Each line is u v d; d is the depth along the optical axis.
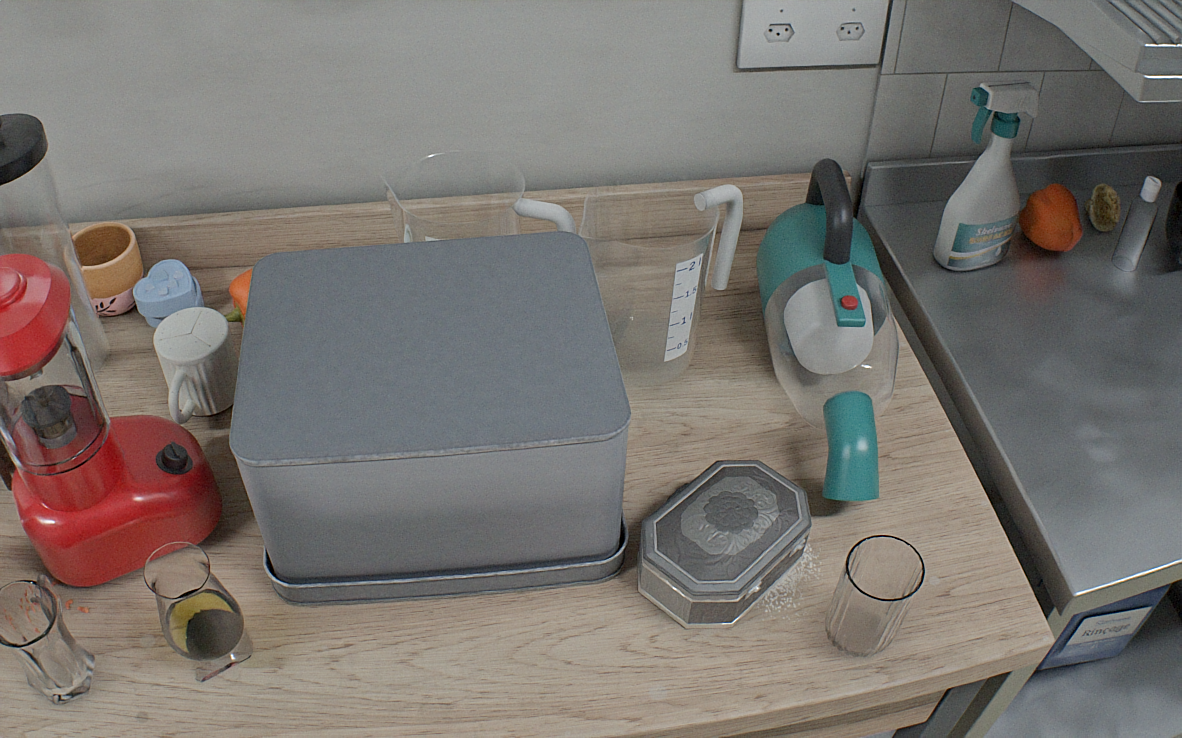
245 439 0.727
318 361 0.798
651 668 0.773
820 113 1.213
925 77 1.193
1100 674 1.385
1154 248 1.196
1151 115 1.274
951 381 1.041
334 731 0.716
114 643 0.764
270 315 0.842
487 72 1.127
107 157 1.120
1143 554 0.807
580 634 0.801
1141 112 1.269
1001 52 1.185
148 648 0.765
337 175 1.178
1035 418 0.963
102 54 1.047
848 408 0.893
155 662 0.754
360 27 1.076
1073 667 1.405
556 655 0.784
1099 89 1.237
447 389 0.776
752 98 1.189
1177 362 1.018
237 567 0.845
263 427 0.738
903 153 1.255
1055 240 1.155
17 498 0.781
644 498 0.923
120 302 1.095
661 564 0.798
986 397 0.991
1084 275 1.153
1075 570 0.803
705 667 0.772
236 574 0.838
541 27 1.104
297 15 1.057
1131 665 1.389
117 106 1.085
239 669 0.757
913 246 1.204
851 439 0.871
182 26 1.044
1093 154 1.275
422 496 0.754
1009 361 1.034
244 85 1.095
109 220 1.170
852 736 0.875
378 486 0.742
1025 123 1.253
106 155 1.119
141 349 1.073
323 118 1.133
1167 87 0.752
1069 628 1.324
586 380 0.786
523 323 0.839
